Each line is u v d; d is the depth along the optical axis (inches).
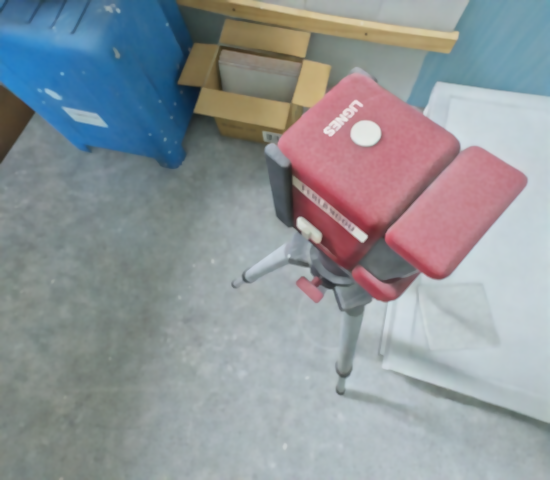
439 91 36.49
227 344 32.84
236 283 30.83
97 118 32.62
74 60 25.52
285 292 34.43
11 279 35.75
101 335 33.51
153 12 29.89
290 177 6.05
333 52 37.19
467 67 34.82
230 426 30.45
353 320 12.62
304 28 34.30
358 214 5.23
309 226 7.38
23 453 30.47
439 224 4.91
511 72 34.30
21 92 31.74
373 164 5.28
